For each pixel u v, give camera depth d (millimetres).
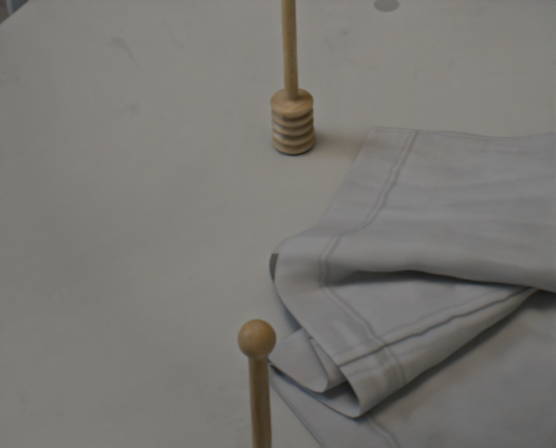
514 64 775
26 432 578
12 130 725
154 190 692
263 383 487
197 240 666
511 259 625
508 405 590
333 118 737
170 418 585
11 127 727
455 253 625
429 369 605
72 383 598
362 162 706
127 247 661
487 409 588
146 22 800
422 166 705
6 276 646
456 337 605
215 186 695
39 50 778
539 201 661
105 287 641
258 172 703
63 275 647
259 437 501
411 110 743
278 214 680
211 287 642
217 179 699
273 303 635
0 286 641
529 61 778
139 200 686
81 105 742
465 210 665
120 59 773
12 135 722
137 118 734
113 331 621
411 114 740
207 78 761
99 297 636
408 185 693
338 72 767
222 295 639
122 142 719
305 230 652
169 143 719
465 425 582
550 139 711
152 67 768
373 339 598
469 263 623
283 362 597
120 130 727
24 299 635
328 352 591
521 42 791
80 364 606
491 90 757
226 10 810
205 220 676
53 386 597
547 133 719
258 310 632
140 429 580
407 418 584
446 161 708
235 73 765
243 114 738
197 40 788
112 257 656
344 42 788
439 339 602
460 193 684
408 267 625
